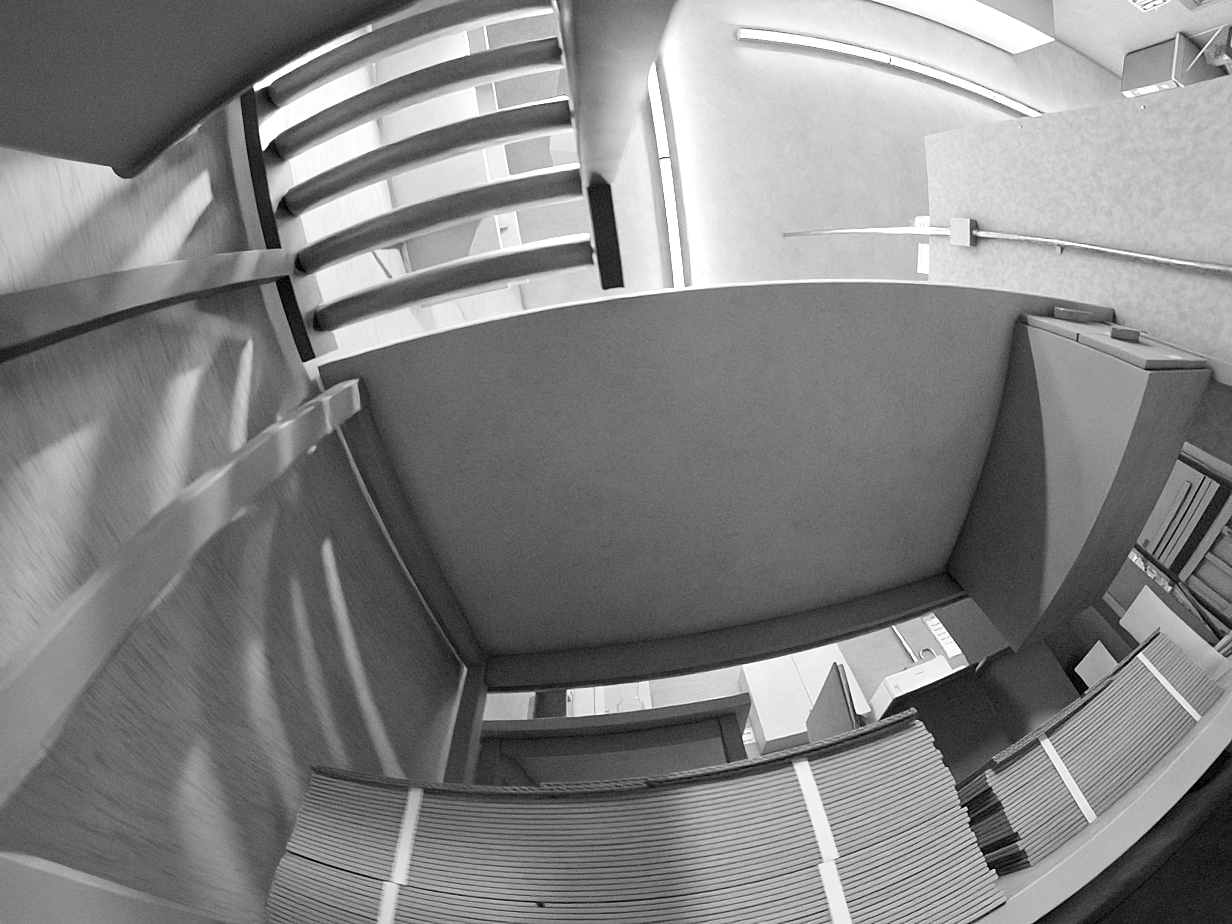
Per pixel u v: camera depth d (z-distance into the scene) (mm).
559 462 655
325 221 566
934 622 3290
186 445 309
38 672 80
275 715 359
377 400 585
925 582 856
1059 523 486
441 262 906
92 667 119
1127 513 406
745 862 198
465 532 719
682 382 596
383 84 329
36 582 116
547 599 812
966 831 154
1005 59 1290
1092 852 87
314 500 535
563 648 899
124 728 159
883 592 868
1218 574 648
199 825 186
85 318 143
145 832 130
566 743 853
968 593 764
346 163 381
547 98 1855
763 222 2289
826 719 970
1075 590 503
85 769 107
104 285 156
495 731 855
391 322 829
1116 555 475
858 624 809
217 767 244
